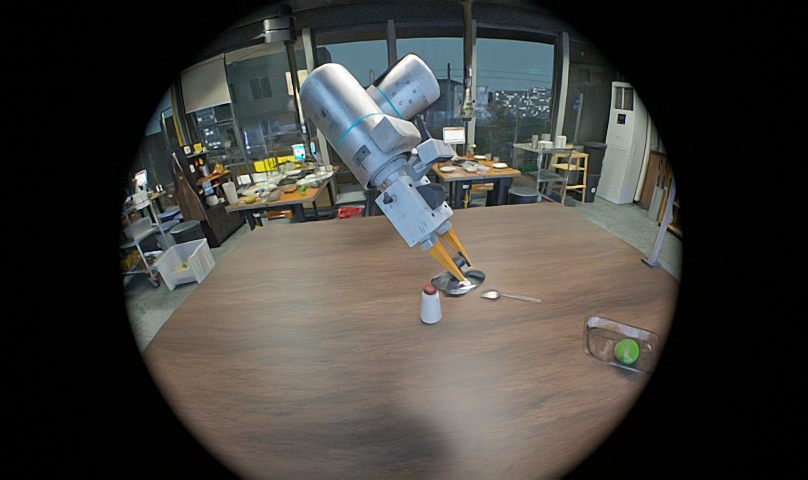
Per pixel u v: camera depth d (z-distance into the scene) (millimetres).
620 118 3075
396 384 531
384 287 843
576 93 4315
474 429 433
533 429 418
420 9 2584
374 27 2744
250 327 706
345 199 2730
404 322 695
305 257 1065
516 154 5025
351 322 708
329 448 417
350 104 342
